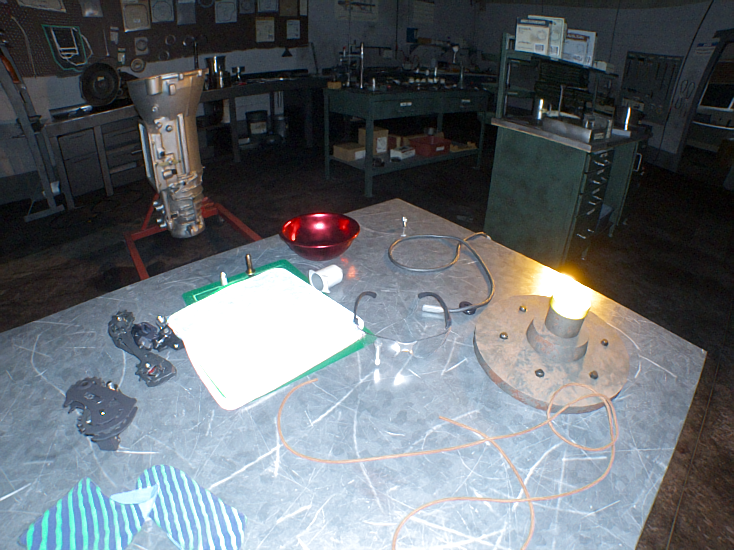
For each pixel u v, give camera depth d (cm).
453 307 66.2
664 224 328.5
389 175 400.2
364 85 312.5
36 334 54.5
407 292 69.8
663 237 301.0
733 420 132.5
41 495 32.4
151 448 39.8
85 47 345.8
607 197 286.9
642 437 41.0
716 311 203.1
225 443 42.0
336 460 40.7
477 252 83.1
